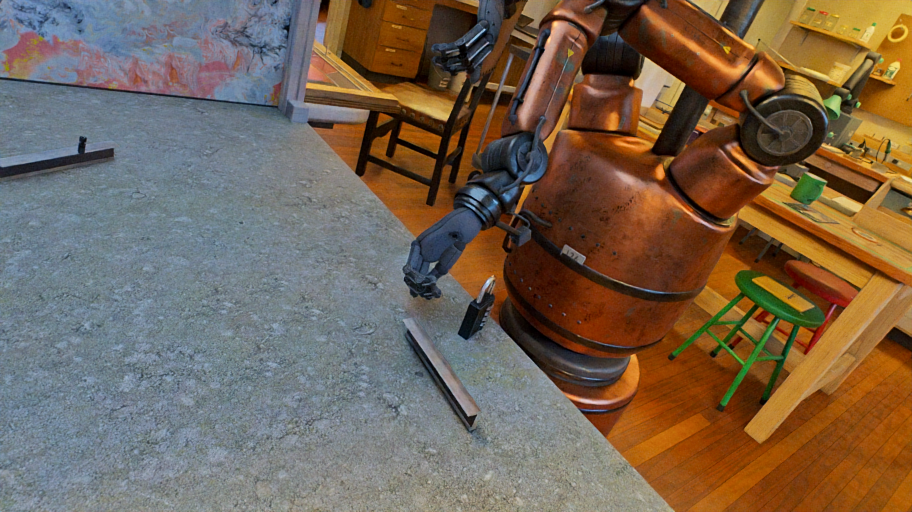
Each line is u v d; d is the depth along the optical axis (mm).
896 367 2898
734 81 750
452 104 2860
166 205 716
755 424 1928
